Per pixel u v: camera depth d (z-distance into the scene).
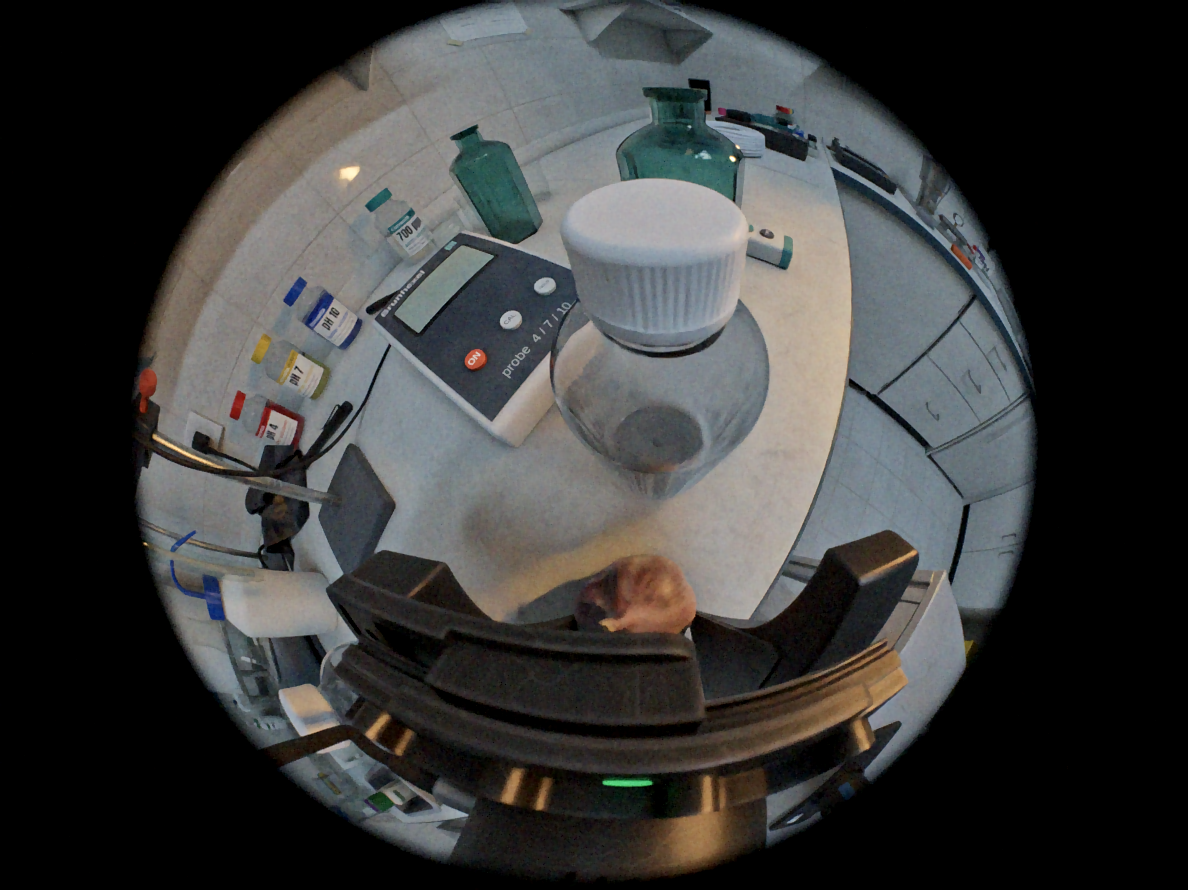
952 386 0.342
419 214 0.315
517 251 0.171
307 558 0.205
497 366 0.151
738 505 0.135
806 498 0.124
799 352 0.149
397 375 0.235
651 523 0.144
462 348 0.156
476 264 0.171
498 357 0.152
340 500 0.189
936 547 0.487
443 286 0.170
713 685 0.068
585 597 0.109
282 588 0.124
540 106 0.289
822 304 0.154
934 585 0.077
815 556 0.752
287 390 0.274
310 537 0.212
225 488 0.188
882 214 0.232
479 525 0.166
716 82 0.307
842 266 0.159
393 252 0.325
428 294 0.171
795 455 0.133
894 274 0.344
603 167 0.302
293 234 0.161
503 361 0.151
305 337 0.276
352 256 0.275
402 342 0.164
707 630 0.087
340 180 0.165
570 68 0.213
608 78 0.283
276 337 0.226
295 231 0.161
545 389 0.156
